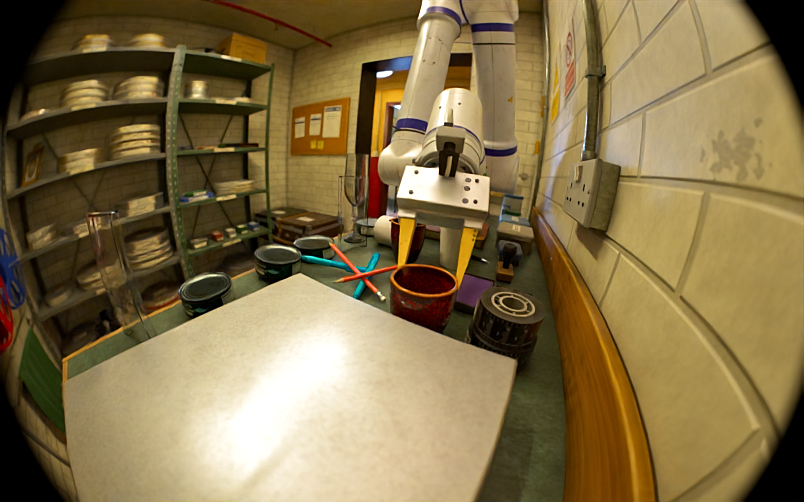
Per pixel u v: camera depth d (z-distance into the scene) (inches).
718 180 2.18
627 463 2.38
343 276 16.41
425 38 18.76
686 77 2.46
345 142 76.72
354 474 3.35
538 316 8.50
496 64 21.02
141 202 35.43
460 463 3.69
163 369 4.27
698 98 2.26
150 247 39.71
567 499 3.43
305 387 5.26
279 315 7.88
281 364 5.82
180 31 32.55
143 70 28.68
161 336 5.34
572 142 17.71
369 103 76.01
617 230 7.99
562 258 14.52
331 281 15.57
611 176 8.32
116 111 24.40
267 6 40.41
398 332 7.82
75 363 3.40
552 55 28.94
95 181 27.67
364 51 63.93
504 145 28.04
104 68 16.37
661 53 3.21
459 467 3.60
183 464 2.30
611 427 3.70
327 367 6.03
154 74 32.98
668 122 3.96
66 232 17.98
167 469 1.98
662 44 2.94
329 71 71.54
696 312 2.68
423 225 18.20
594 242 10.60
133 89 23.93
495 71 21.67
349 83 69.95
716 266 2.26
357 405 5.00
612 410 4.04
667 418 2.36
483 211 11.48
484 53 20.68
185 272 50.08
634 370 4.48
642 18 3.35
